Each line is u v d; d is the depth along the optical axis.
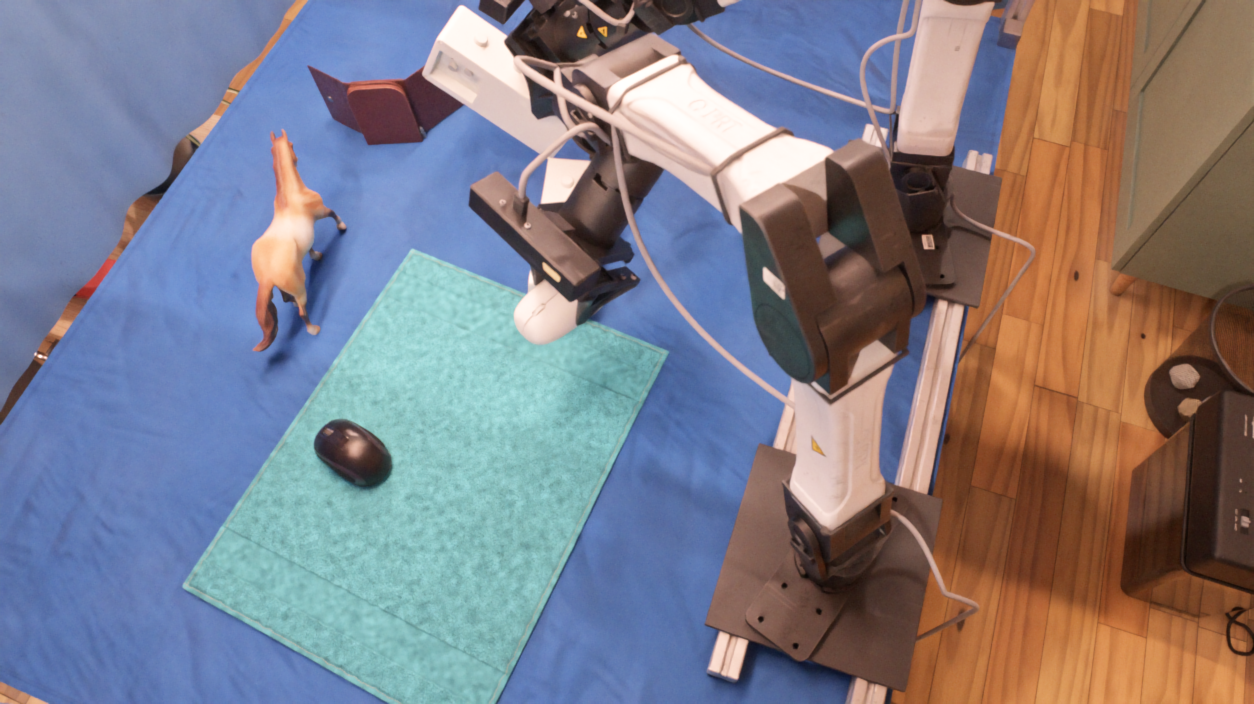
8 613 0.845
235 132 1.131
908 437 0.890
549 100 0.917
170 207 1.076
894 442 0.915
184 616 0.842
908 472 0.868
